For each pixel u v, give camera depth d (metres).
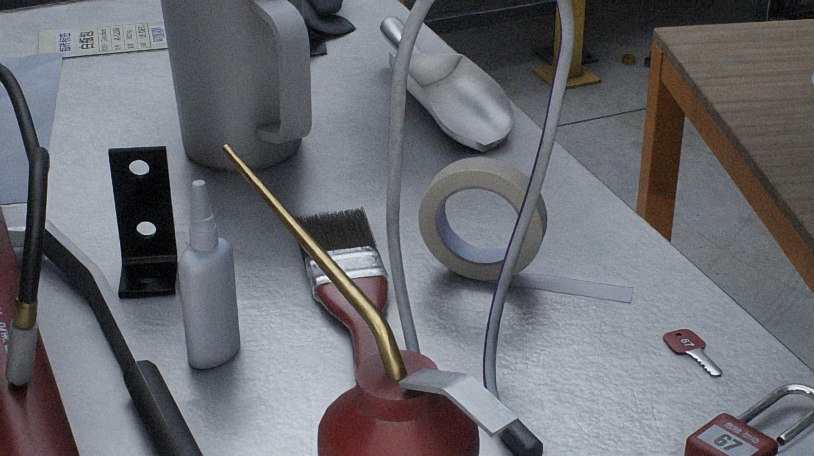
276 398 0.821
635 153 2.893
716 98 1.431
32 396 0.736
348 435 0.643
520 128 1.131
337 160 1.084
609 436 0.790
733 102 1.422
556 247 0.969
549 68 3.252
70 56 1.258
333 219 0.974
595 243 0.974
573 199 1.028
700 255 2.542
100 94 1.191
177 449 0.748
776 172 1.291
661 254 0.961
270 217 1.007
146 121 1.145
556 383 0.833
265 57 1.019
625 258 0.956
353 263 0.921
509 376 0.839
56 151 1.099
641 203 1.699
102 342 0.871
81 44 1.282
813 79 1.461
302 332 0.880
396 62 0.696
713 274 2.485
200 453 0.752
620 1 3.644
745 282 2.462
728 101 1.425
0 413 0.722
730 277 2.476
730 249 2.559
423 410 0.638
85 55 1.261
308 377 0.839
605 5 3.620
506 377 0.839
